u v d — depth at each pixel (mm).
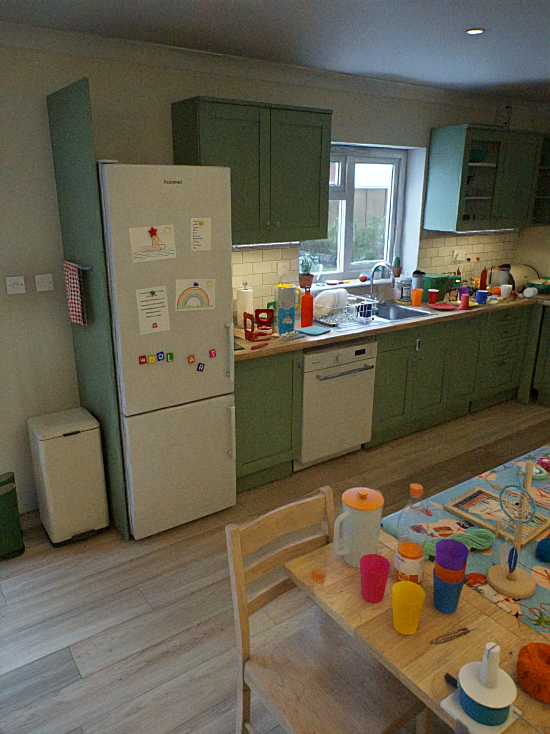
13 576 2631
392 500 3286
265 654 1631
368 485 3453
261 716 1938
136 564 2718
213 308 2736
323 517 1745
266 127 3046
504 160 4284
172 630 2313
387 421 3881
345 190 4121
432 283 4268
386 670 1578
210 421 2901
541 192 4912
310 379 3343
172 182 2453
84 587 2560
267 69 3281
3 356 2879
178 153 3062
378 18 2397
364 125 3830
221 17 2392
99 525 2945
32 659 2168
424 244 4476
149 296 2529
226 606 2448
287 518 1671
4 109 2602
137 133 2975
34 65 2625
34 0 2185
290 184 3239
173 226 2508
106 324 2531
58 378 3072
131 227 2401
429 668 1220
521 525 1415
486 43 2799
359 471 3622
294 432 3399
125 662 2156
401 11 2301
